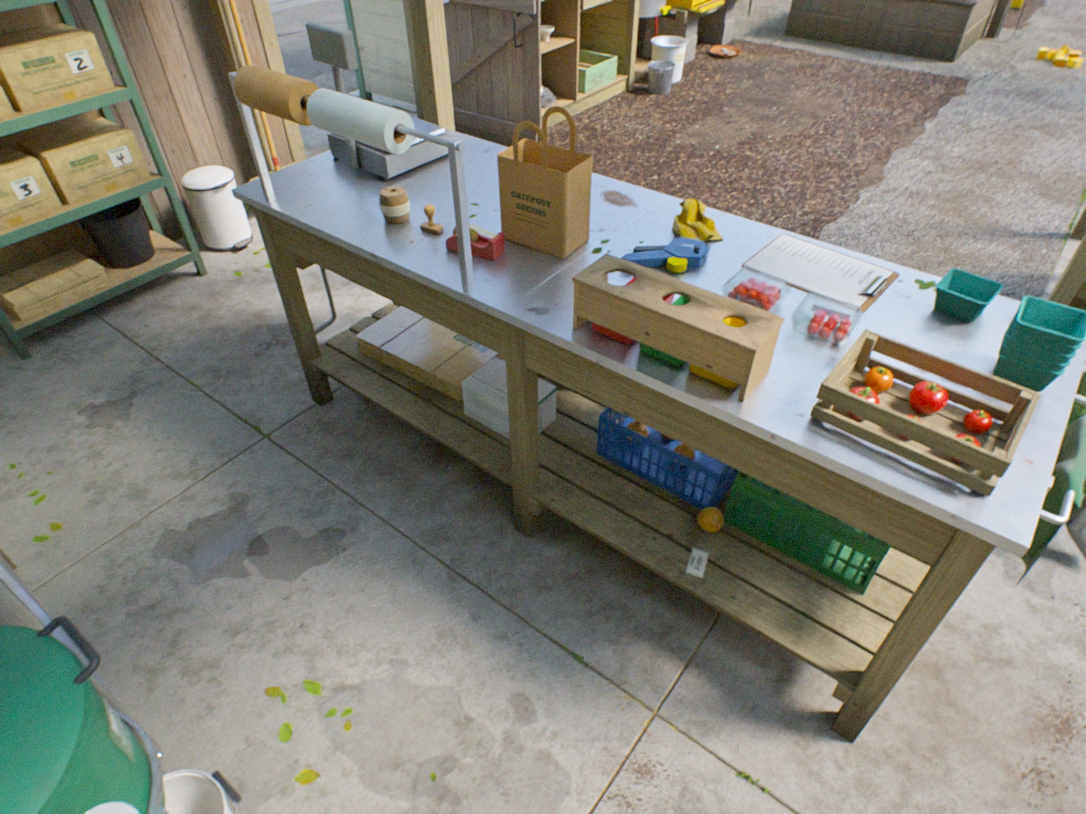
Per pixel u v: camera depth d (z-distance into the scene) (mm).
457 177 1463
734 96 5311
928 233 3647
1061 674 1829
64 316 2961
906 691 1800
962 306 1514
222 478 2392
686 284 1416
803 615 1742
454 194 1497
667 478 2006
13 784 880
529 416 1846
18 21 2725
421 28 2535
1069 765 1658
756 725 1740
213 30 3400
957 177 4166
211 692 1820
